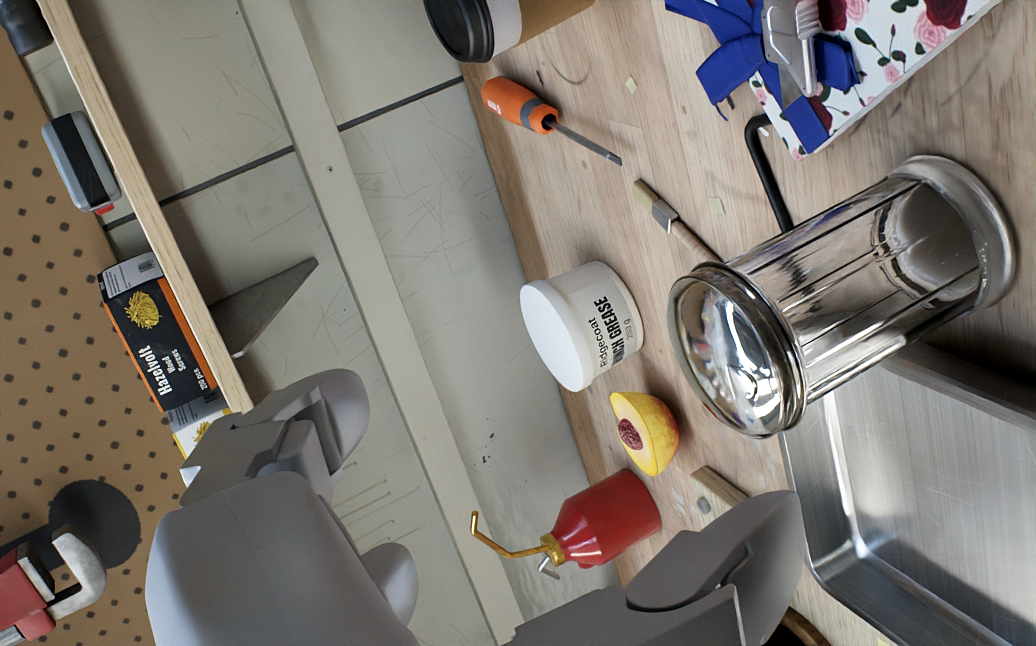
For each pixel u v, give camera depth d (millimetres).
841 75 426
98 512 885
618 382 901
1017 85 367
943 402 490
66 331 824
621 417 825
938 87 404
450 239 977
